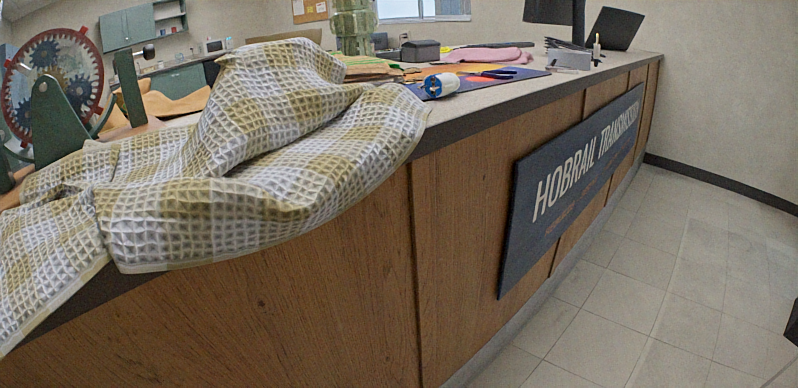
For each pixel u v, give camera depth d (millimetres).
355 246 398
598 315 1163
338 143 326
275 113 313
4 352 96
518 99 486
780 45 1149
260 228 243
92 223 193
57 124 271
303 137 348
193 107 547
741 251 1314
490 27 2759
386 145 327
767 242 1320
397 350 558
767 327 842
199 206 210
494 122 458
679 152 2114
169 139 350
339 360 453
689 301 1121
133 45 3770
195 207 209
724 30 1458
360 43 830
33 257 158
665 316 1085
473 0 2725
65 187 240
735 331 902
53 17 2577
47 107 253
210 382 303
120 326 219
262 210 229
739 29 1362
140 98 410
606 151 1111
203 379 296
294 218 244
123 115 506
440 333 655
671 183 2046
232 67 297
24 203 233
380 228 418
